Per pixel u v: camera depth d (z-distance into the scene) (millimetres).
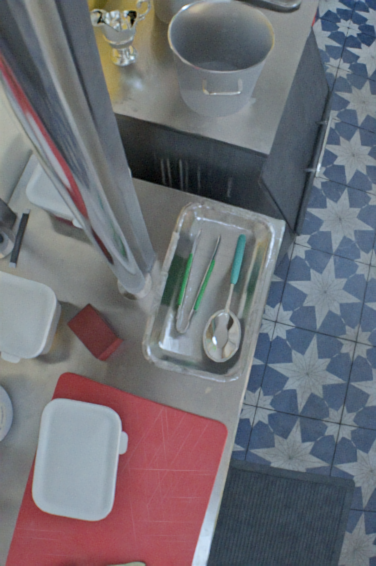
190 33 678
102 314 679
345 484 1419
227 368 704
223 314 724
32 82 202
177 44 658
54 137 253
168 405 671
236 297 747
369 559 1367
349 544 1367
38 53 193
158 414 643
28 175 700
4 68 181
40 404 613
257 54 719
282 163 977
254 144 755
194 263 743
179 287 726
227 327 725
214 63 773
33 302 586
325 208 1679
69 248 690
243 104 751
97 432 547
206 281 714
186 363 687
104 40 734
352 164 1764
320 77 1163
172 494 614
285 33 844
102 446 543
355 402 1512
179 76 668
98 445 542
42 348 579
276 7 860
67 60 237
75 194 332
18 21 166
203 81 623
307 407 1464
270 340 1493
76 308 669
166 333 700
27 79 197
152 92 731
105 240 446
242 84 640
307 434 1439
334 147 1764
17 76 191
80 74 252
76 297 674
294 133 1025
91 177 334
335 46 1924
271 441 1402
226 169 842
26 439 592
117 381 658
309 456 1420
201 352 707
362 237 1687
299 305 1552
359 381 1536
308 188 1152
